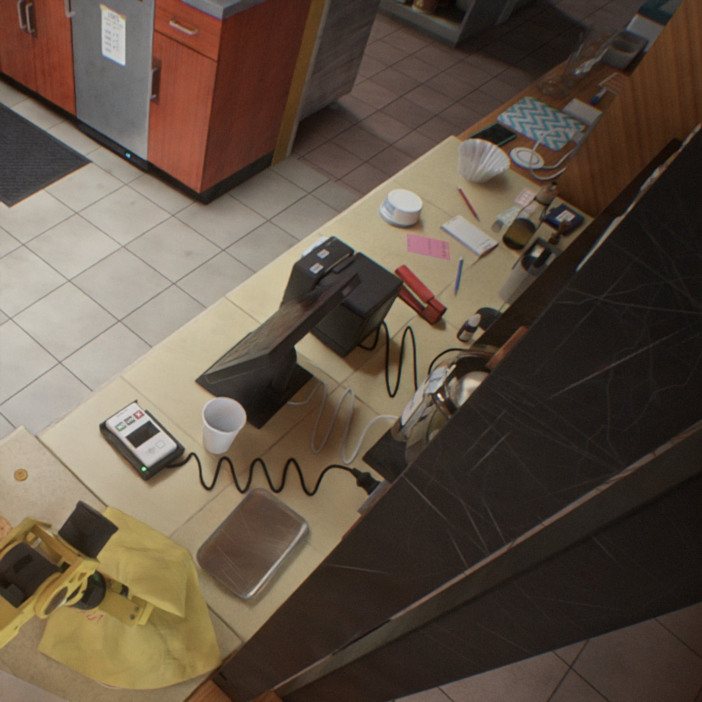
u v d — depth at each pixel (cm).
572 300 17.6
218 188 274.9
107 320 246.5
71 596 68.6
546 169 156.8
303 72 252.7
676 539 25.4
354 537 36.2
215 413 110.8
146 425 111.6
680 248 14.5
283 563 103.8
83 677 89.7
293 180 287.8
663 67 116.9
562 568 32.0
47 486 103.4
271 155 285.7
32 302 251.0
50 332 243.7
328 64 276.2
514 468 23.6
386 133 307.7
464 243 138.2
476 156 151.8
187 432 115.1
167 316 247.5
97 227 271.3
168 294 252.9
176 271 258.9
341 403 118.2
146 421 112.0
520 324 95.2
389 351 124.1
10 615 55.6
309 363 122.4
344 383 120.3
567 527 33.3
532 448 22.3
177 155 260.6
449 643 45.6
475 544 28.2
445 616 43.8
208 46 210.0
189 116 240.1
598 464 20.4
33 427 224.0
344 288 98.3
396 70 337.6
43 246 265.9
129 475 111.1
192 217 274.6
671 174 13.6
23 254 263.7
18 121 309.2
